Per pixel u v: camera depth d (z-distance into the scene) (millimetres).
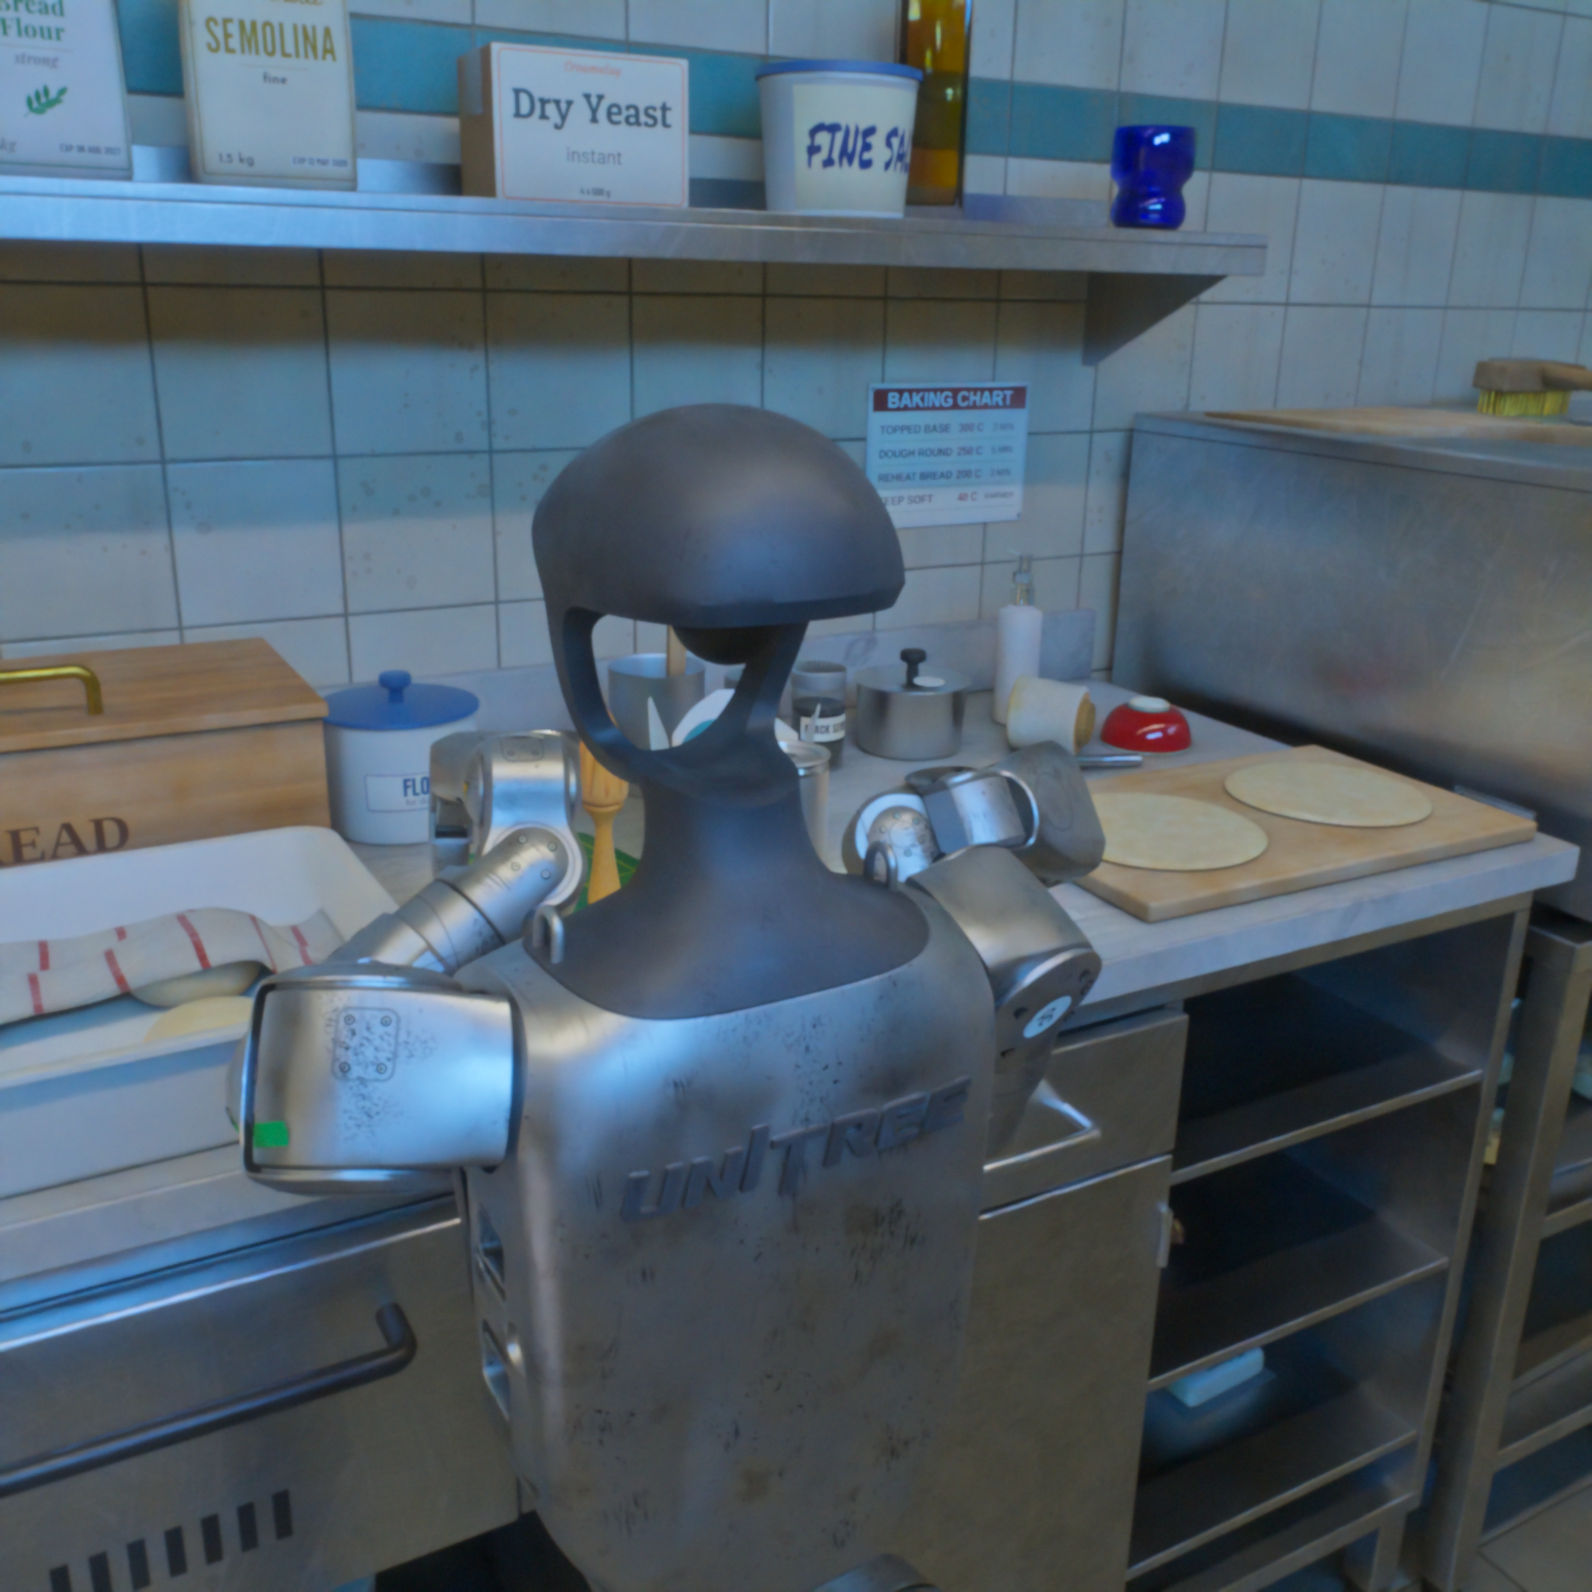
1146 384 1876
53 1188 814
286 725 1128
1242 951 1189
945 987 589
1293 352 1978
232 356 1364
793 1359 592
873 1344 614
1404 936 1339
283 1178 516
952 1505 1228
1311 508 1628
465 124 1311
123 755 1078
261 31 1153
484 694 1544
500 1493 996
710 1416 580
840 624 1757
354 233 1137
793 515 496
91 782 1073
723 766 593
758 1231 560
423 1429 952
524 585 1558
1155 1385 1354
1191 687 1823
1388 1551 1652
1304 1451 1566
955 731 1590
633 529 501
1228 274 1552
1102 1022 1256
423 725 1281
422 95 1380
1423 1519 1807
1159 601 1851
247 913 1051
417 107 1381
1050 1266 1204
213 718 1095
